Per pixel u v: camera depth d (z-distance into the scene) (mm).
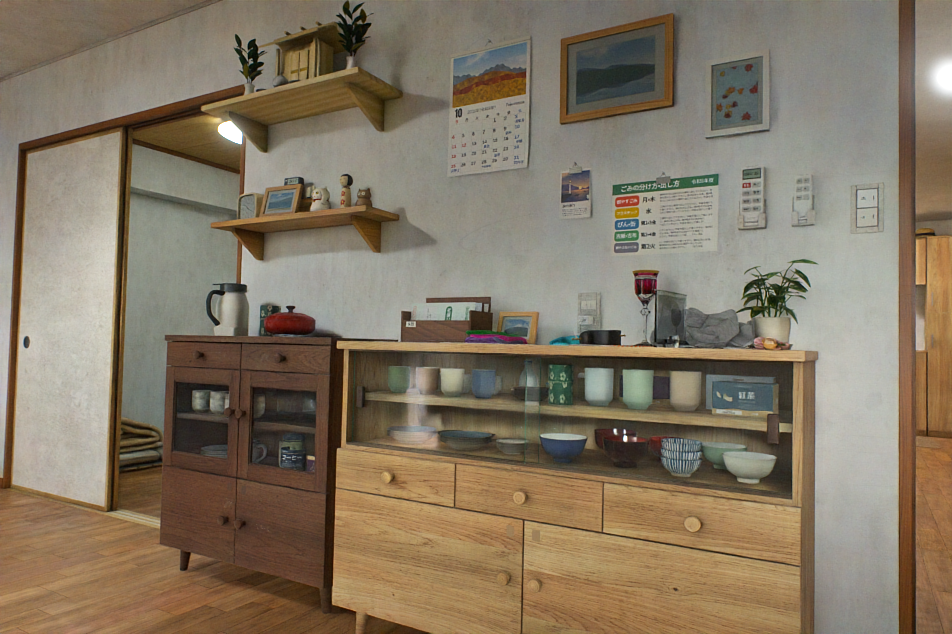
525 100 2166
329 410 2083
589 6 2072
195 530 2377
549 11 2141
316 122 2646
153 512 3328
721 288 1837
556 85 2118
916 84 3777
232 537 2278
